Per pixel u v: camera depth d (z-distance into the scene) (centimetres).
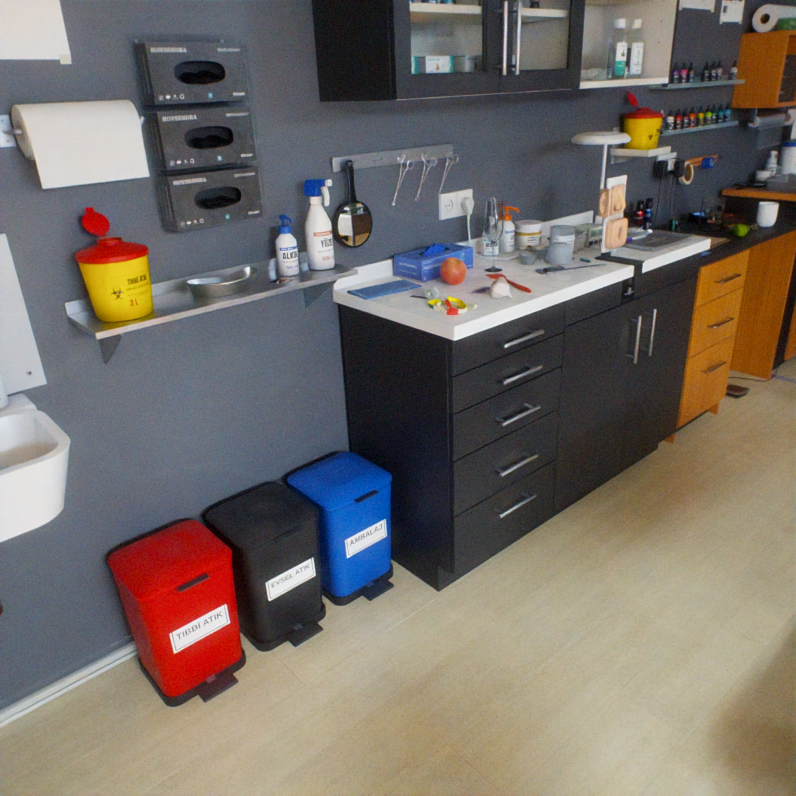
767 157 378.6
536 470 220.1
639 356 243.3
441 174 223.3
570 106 256.1
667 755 160.8
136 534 187.4
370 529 208.0
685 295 253.2
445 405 184.9
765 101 323.6
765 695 175.1
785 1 341.4
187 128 157.5
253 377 197.8
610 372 233.0
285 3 172.2
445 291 199.0
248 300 167.9
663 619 200.7
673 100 300.7
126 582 167.7
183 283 166.4
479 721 171.4
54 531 171.9
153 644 170.1
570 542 235.6
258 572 183.4
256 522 186.0
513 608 207.4
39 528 169.2
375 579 217.2
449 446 189.5
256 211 175.0
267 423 205.8
